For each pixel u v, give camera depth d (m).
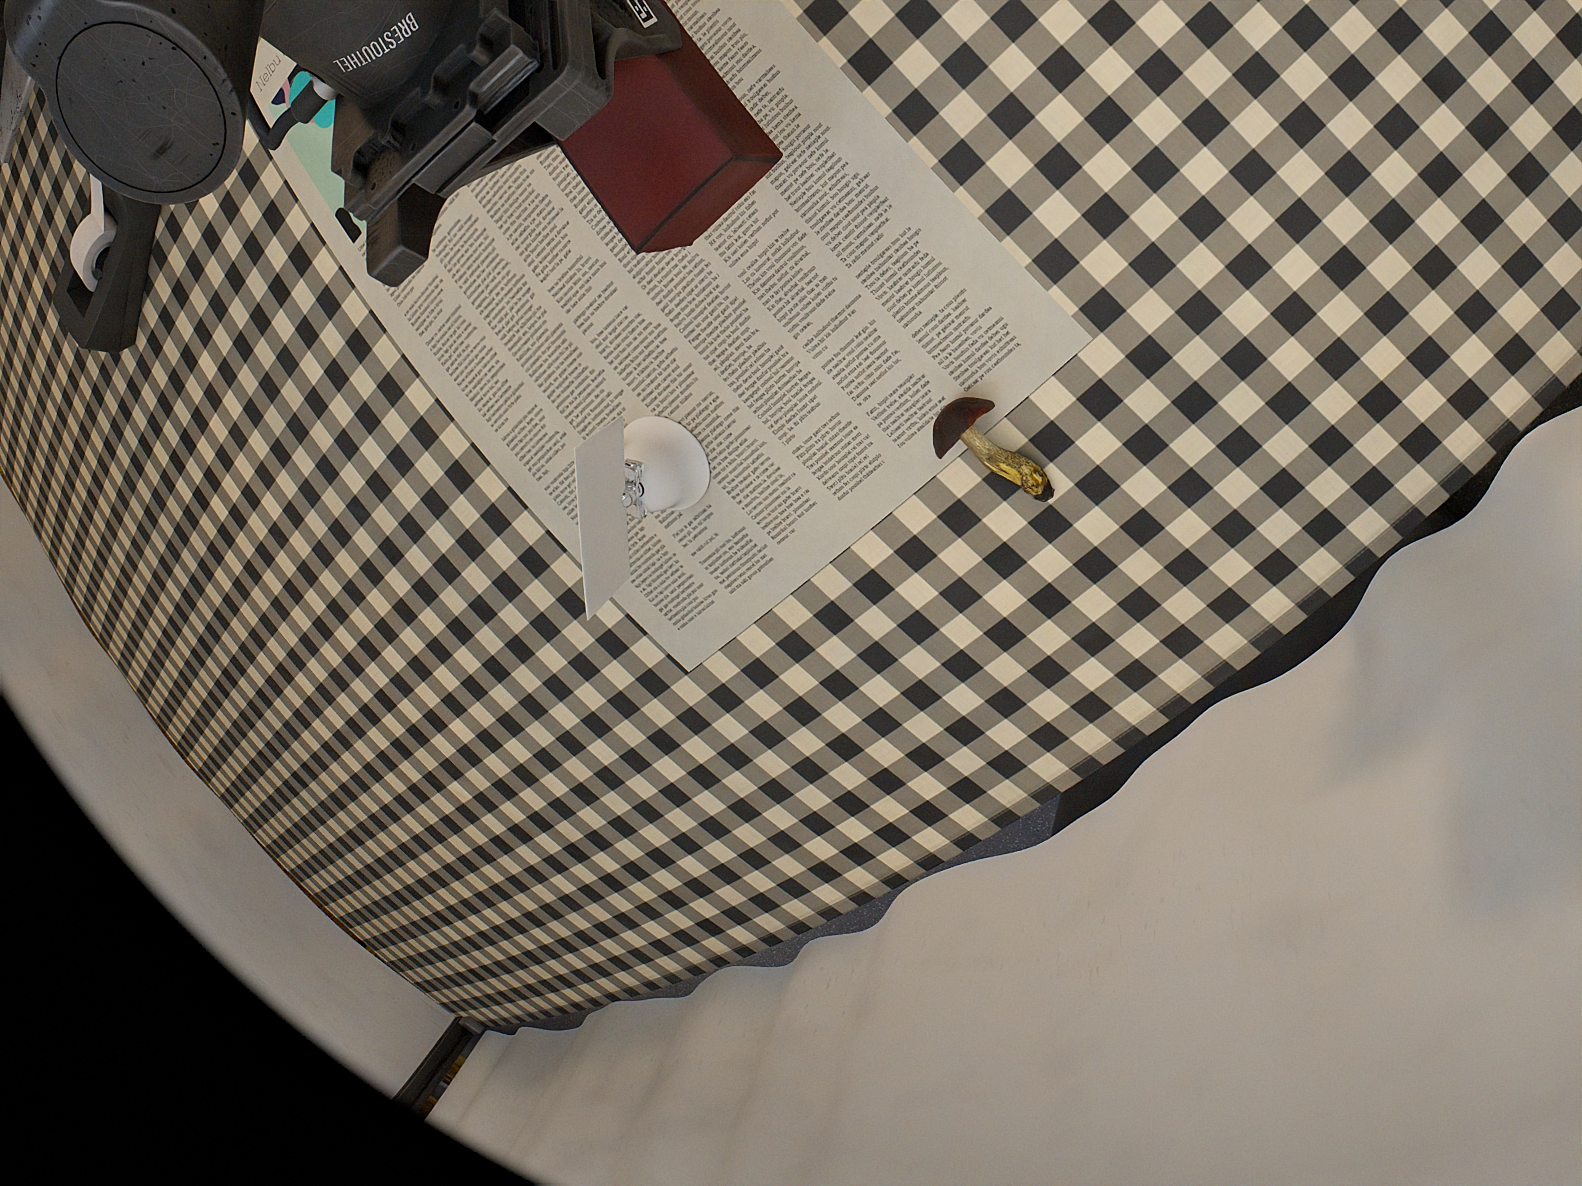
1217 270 0.538
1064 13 0.542
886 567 0.532
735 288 0.537
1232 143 0.540
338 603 0.529
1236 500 0.534
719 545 0.532
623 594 0.531
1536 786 0.308
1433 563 0.502
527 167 0.539
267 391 0.534
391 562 0.531
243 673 0.525
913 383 0.535
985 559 0.533
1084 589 0.532
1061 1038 0.332
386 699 0.526
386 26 0.263
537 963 0.517
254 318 0.536
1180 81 0.541
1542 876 0.264
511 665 0.529
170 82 0.172
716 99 0.397
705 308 0.537
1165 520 0.533
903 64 0.541
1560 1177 0.120
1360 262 0.538
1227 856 0.394
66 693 0.388
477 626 0.530
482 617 0.530
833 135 0.539
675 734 0.528
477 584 0.531
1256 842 0.394
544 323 0.536
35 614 0.433
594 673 0.529
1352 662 0.495
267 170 0.539
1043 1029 0.345
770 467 0.534
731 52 0.541
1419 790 0.366
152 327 0.535
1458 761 0.356
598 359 0.535
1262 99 0.540
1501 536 0.491
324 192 0.538
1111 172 0.539
